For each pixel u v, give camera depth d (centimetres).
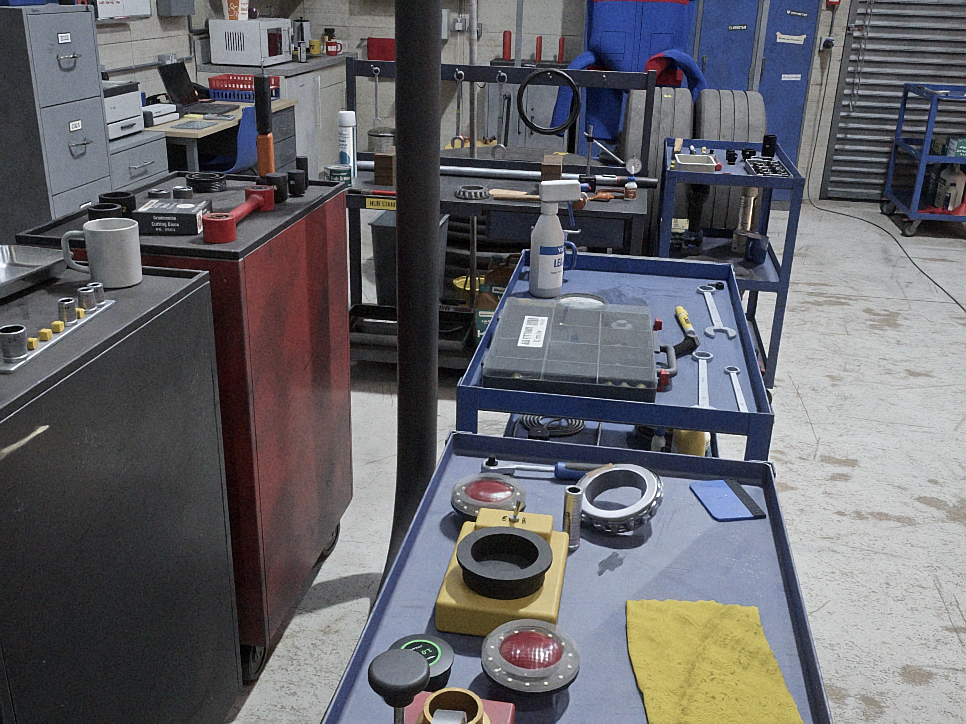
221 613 175.7
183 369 151.7
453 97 724.8
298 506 214.0
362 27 716.8
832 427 346.2
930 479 311.8
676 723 91.3
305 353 209.6
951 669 225.1
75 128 368.2
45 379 115.5
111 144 418.0
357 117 741.9
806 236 607.1
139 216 181.4
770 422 142.6
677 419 145.1
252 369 180.2
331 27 720.1
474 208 330.8
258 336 181.7
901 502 297.3
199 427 159.4
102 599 133.2
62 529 121.9
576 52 699.0
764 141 357.3
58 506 120.5
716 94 435.7
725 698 94.8
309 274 207.7
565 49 699.4
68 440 121.4
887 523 285.4
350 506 285.1
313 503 224.7
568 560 116.8
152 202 188.9
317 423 222.4
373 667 64.6
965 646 233.1
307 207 202.7
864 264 550.2
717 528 124.7
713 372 166.4
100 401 128.2
